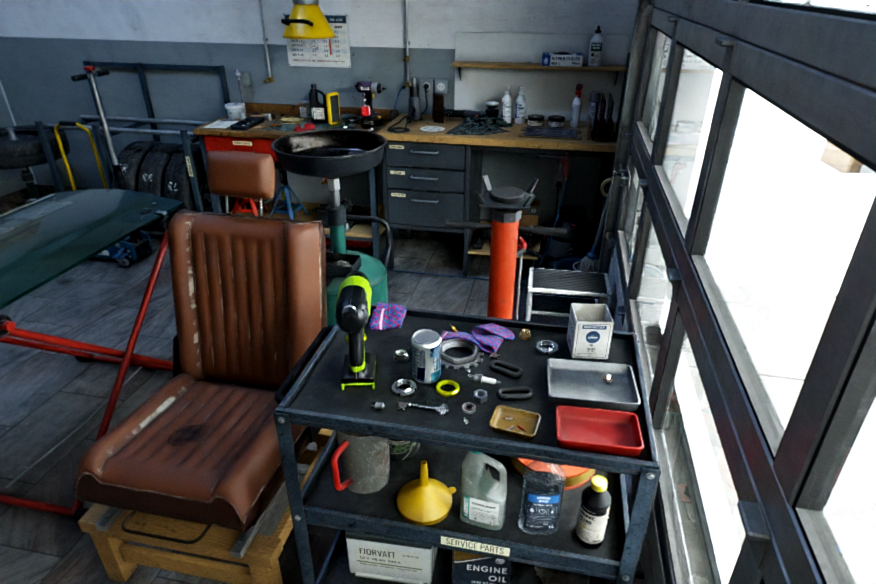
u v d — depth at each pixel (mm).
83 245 2059
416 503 1404
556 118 3445
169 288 3571
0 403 2609
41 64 4258
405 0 3510
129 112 4294
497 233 1923
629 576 1264
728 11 1208
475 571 1549
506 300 2040
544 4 3396
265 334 1919
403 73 3749
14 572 1872
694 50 1496
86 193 2488
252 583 1725
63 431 2449
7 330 1691
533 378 1382
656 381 1547
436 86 3696
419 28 3600
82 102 4336
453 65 3505
